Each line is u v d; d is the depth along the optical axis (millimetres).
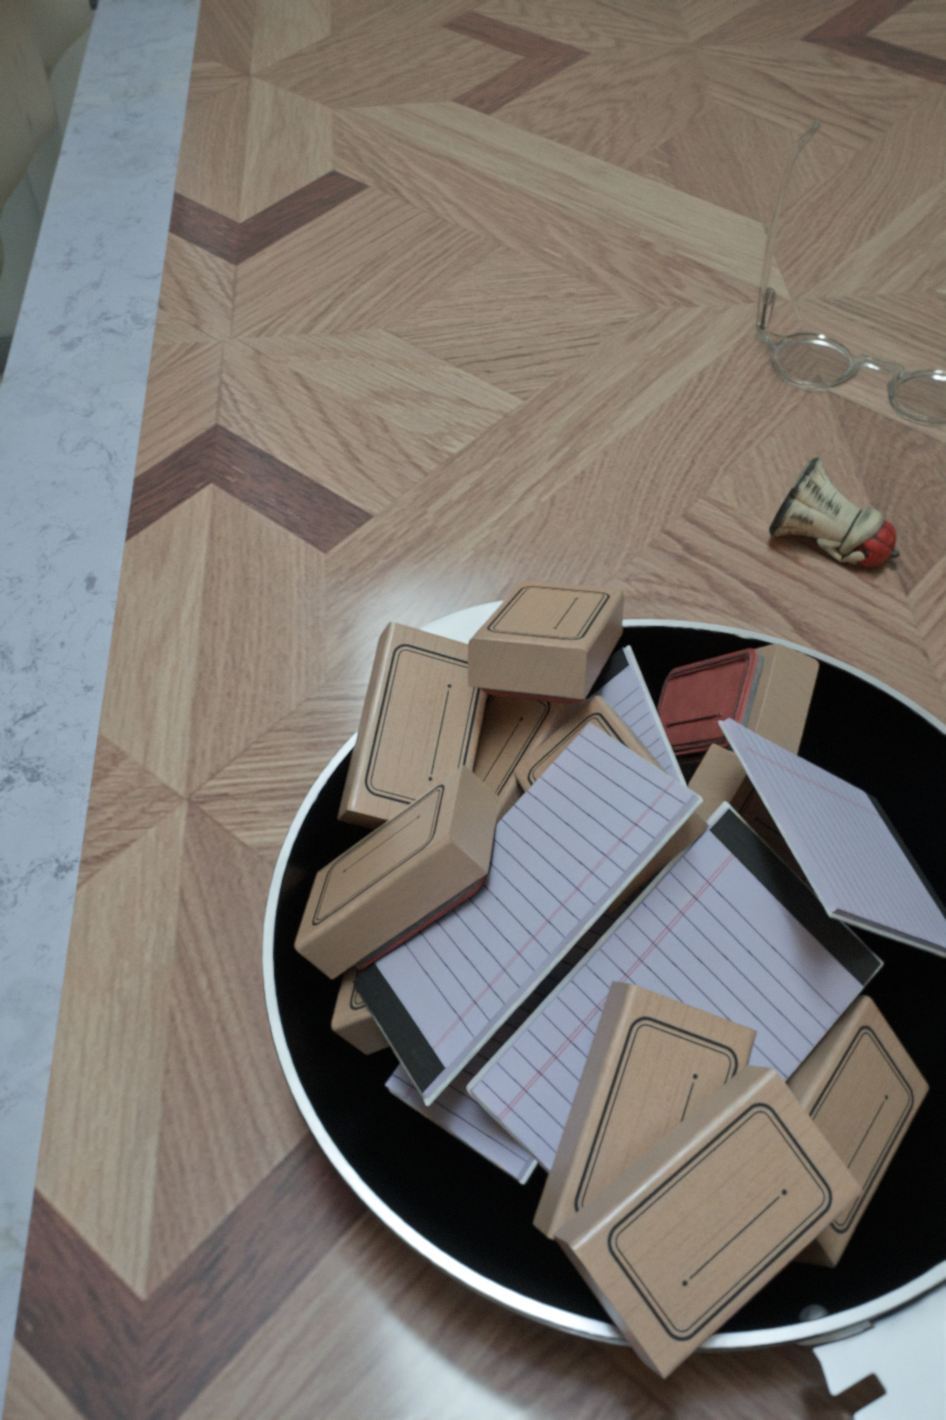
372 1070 475
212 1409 422
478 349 772
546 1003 418
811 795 453
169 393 755
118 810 571
